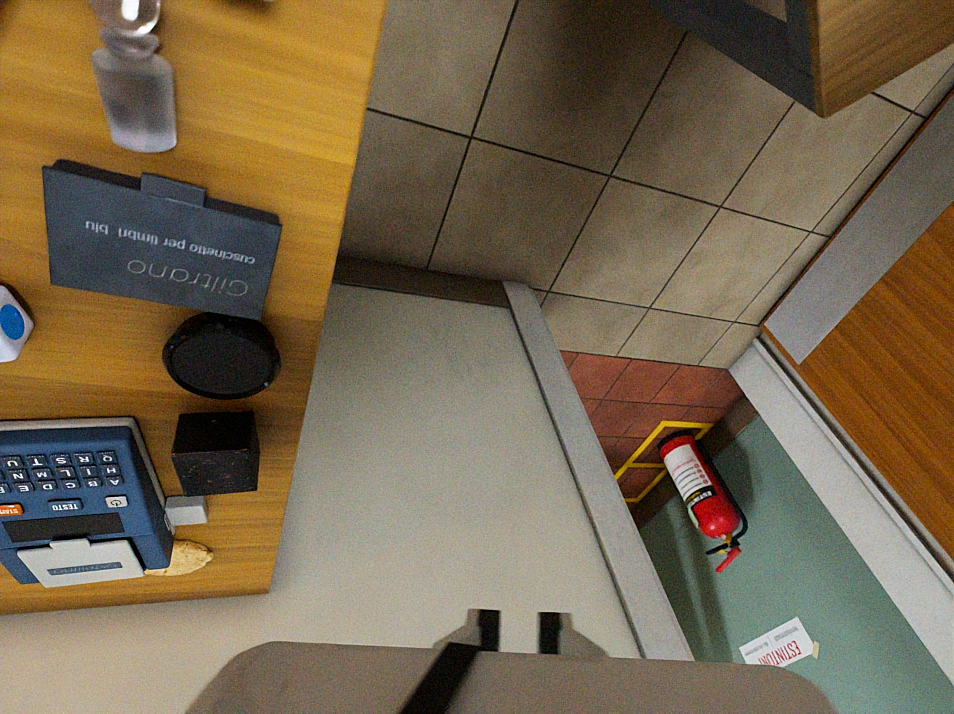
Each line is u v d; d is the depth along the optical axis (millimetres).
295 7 242
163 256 295
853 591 1605
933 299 1248
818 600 1698
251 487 428
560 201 1219
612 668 184
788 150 1260
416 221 1172
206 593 620
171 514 472
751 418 1976
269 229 298
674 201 1291
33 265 299
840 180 1362
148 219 279
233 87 259
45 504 391
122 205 271
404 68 948
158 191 270
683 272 1472
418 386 998
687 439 2071
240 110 267
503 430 995
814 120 1217
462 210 1178
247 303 329
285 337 376
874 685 1530
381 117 998
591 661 188
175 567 545
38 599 548
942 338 1228
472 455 927
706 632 2084
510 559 810
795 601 1767
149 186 268
